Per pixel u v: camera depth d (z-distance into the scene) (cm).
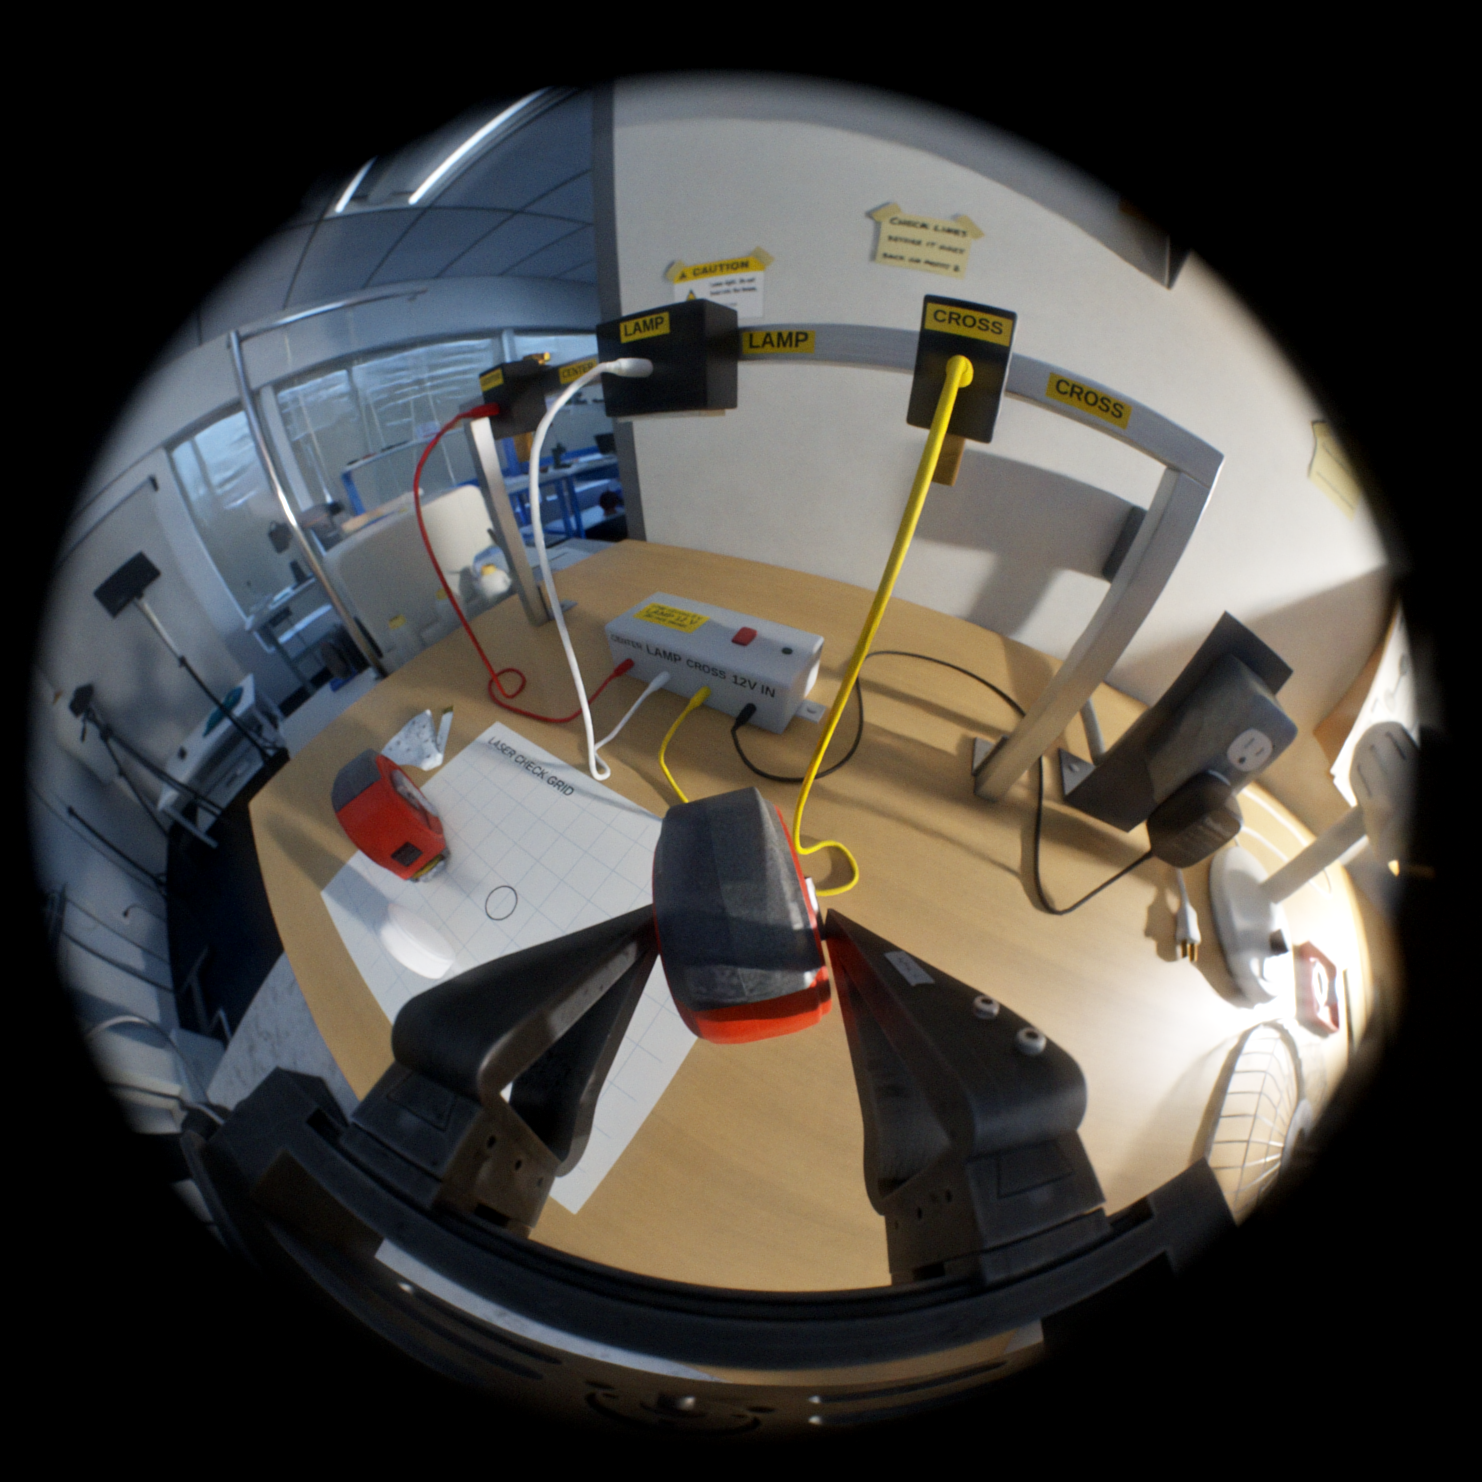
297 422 98.4
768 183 12.4
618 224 20.2
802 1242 9.2
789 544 51.1
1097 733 27.0
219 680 119.9
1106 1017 14.1
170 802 74.0
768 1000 8.1
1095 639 14.0
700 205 16.7
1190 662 12.9
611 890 21.5
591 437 315.8
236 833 111.0
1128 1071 11.3
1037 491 28.8
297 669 167.4
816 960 8.1
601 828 24.3
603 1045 6.9
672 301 29.6
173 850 93.9
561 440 290.4
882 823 24.4
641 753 28.7
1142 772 18.9
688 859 9.2
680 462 49.1
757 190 13.6
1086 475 24.0
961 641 40.4
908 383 28.0
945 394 6.0
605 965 7.0
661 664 31.2
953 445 10.9
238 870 98.2
